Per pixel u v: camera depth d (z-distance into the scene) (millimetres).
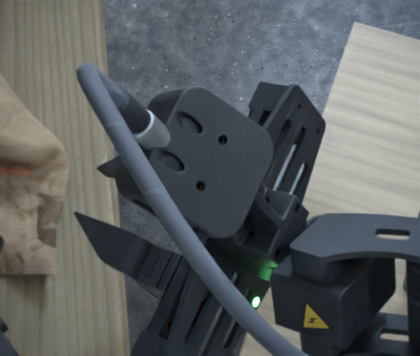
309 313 351
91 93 271
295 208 368
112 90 281
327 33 1851
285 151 412
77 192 757
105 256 417
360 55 987
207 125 317
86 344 713
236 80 1828
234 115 323
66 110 783
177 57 1854
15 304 727
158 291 404
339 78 980
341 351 366
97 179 760
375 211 926
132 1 1906
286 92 405
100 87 271
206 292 409
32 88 793
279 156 409
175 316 373
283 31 1859
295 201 360
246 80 1826
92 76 272
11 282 734
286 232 362
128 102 288
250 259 376
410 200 928
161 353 381
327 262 340
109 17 1896
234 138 323
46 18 816
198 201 314
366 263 353
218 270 268
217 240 370
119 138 268
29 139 749
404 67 979
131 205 1751
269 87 422
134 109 291
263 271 388
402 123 957
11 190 758
